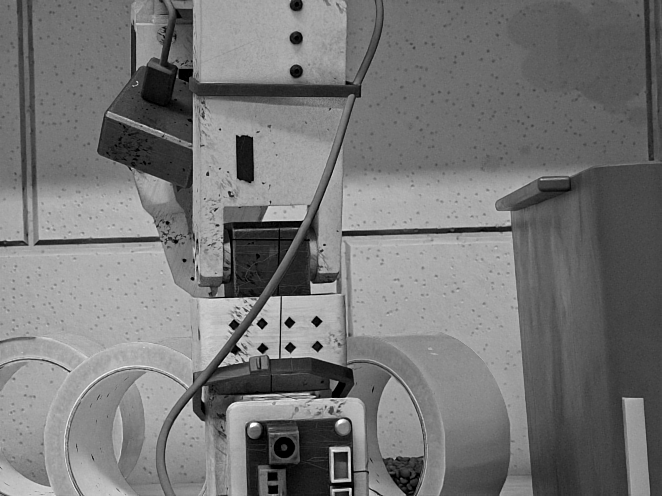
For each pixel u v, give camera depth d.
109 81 1.046
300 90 0.567
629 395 0.518
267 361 0.556
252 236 0.580
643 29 1.034
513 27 1.037
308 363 0.563
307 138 0.575
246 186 0.575
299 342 0.579
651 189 0.509
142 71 0.681
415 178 1.039
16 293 1.048
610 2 1.035
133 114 0.657
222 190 0.573
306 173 0.578
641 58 1.034
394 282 1.039
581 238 0.569
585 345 0.581
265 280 0.581
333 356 0.581
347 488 0.489
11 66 1.049
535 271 0.760
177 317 1.044
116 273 1.046
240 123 0.569
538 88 1.036
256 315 0.551
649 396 0.513
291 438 0.481
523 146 1.036
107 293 1.046
